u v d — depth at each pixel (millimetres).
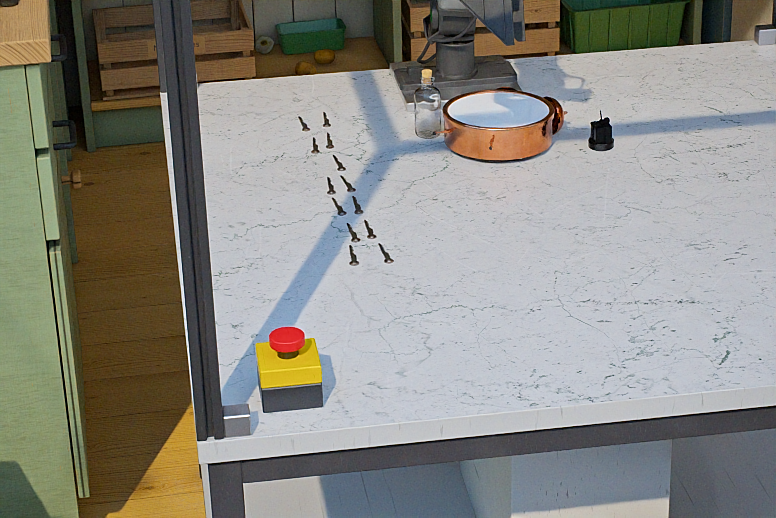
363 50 4883
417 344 2225
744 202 2557
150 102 4621
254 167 2712
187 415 3505
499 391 2121
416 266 2410
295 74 4738
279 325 2277
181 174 1900
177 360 3695
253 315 2302
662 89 2943
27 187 2823
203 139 2812
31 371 2959
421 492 2835
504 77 2943
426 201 2589
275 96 2963
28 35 2733
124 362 3693
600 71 3022
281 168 2706
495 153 2682
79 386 3138
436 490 2839
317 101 2939
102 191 4439
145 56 4576
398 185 2641
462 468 2861
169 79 1854
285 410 2093
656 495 2488
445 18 2875
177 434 3445
